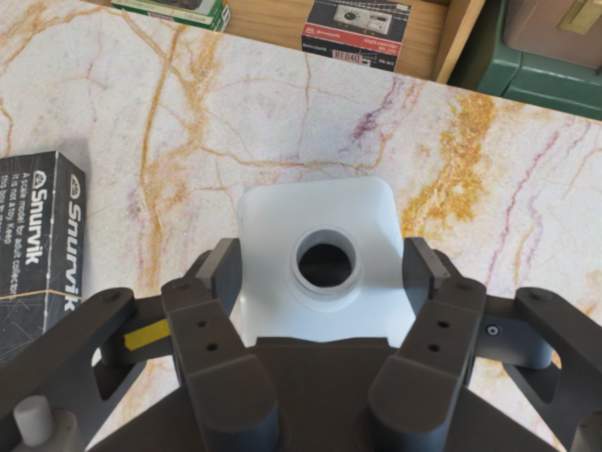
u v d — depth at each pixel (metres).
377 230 0.156
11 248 0.297
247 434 0.054
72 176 0.345
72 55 0.426
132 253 0.346
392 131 0.386
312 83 0.408
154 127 0.392
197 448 0.060
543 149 0.376
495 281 0.332
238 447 0.054
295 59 0.419
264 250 0.154
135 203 0.363
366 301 0.144
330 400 0.069
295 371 0.077
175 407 0.068
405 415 0.055
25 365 0.078
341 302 0.140
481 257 0.340
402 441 0.053
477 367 0.309
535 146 0.378
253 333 0.146
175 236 0.351
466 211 0.355
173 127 0.391
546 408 0.090
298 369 0.077
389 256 0.154
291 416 0.066
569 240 0.344
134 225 0.355
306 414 0.066
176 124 0.392
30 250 0.296
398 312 0.146
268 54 0.422
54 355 0.081
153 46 0.429
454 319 0.083
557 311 0.094
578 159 0.372
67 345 0.084
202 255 0.142
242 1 0.904
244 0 0.905
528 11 0.460
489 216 0.353
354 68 0.414
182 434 0.063
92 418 0.088
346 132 0.386
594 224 0.349
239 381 0.062
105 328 0.093
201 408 0.057
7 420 0.066
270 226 0.157
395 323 0.144
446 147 0.379
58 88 0.411
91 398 0.088
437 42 0.853
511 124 0.387
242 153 0.380
